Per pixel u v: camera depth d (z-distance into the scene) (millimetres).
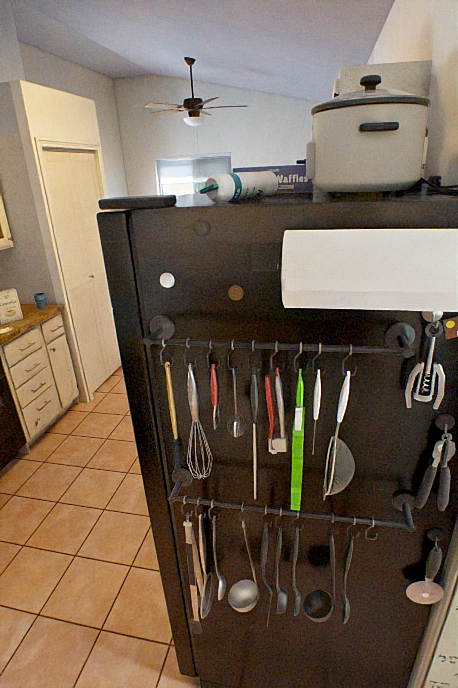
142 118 6262
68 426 3134
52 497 2429
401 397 797
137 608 1768
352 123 730
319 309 759
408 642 1098
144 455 1008
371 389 804
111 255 803
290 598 1120
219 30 3137
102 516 2276
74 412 3321
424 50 1393
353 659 1181
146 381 912
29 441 2802
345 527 967
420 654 1112
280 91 5455
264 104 5834
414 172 772
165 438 970
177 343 761
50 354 2972
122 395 3546
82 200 3286
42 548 2085
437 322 678
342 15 2337
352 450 872
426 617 1041
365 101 704
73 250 3199
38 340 2832
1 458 2539
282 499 972
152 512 1089
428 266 563
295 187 978
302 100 5712
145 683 1488
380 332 752
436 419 798
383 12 2167
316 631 1159
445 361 748
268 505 990
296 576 1076
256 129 5995
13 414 2635
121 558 2014
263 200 789
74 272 3227
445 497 830
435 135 1248
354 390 812
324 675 1246
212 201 833
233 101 5902
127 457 2755
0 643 1636
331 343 782
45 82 4604
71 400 3291
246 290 774
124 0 2795
